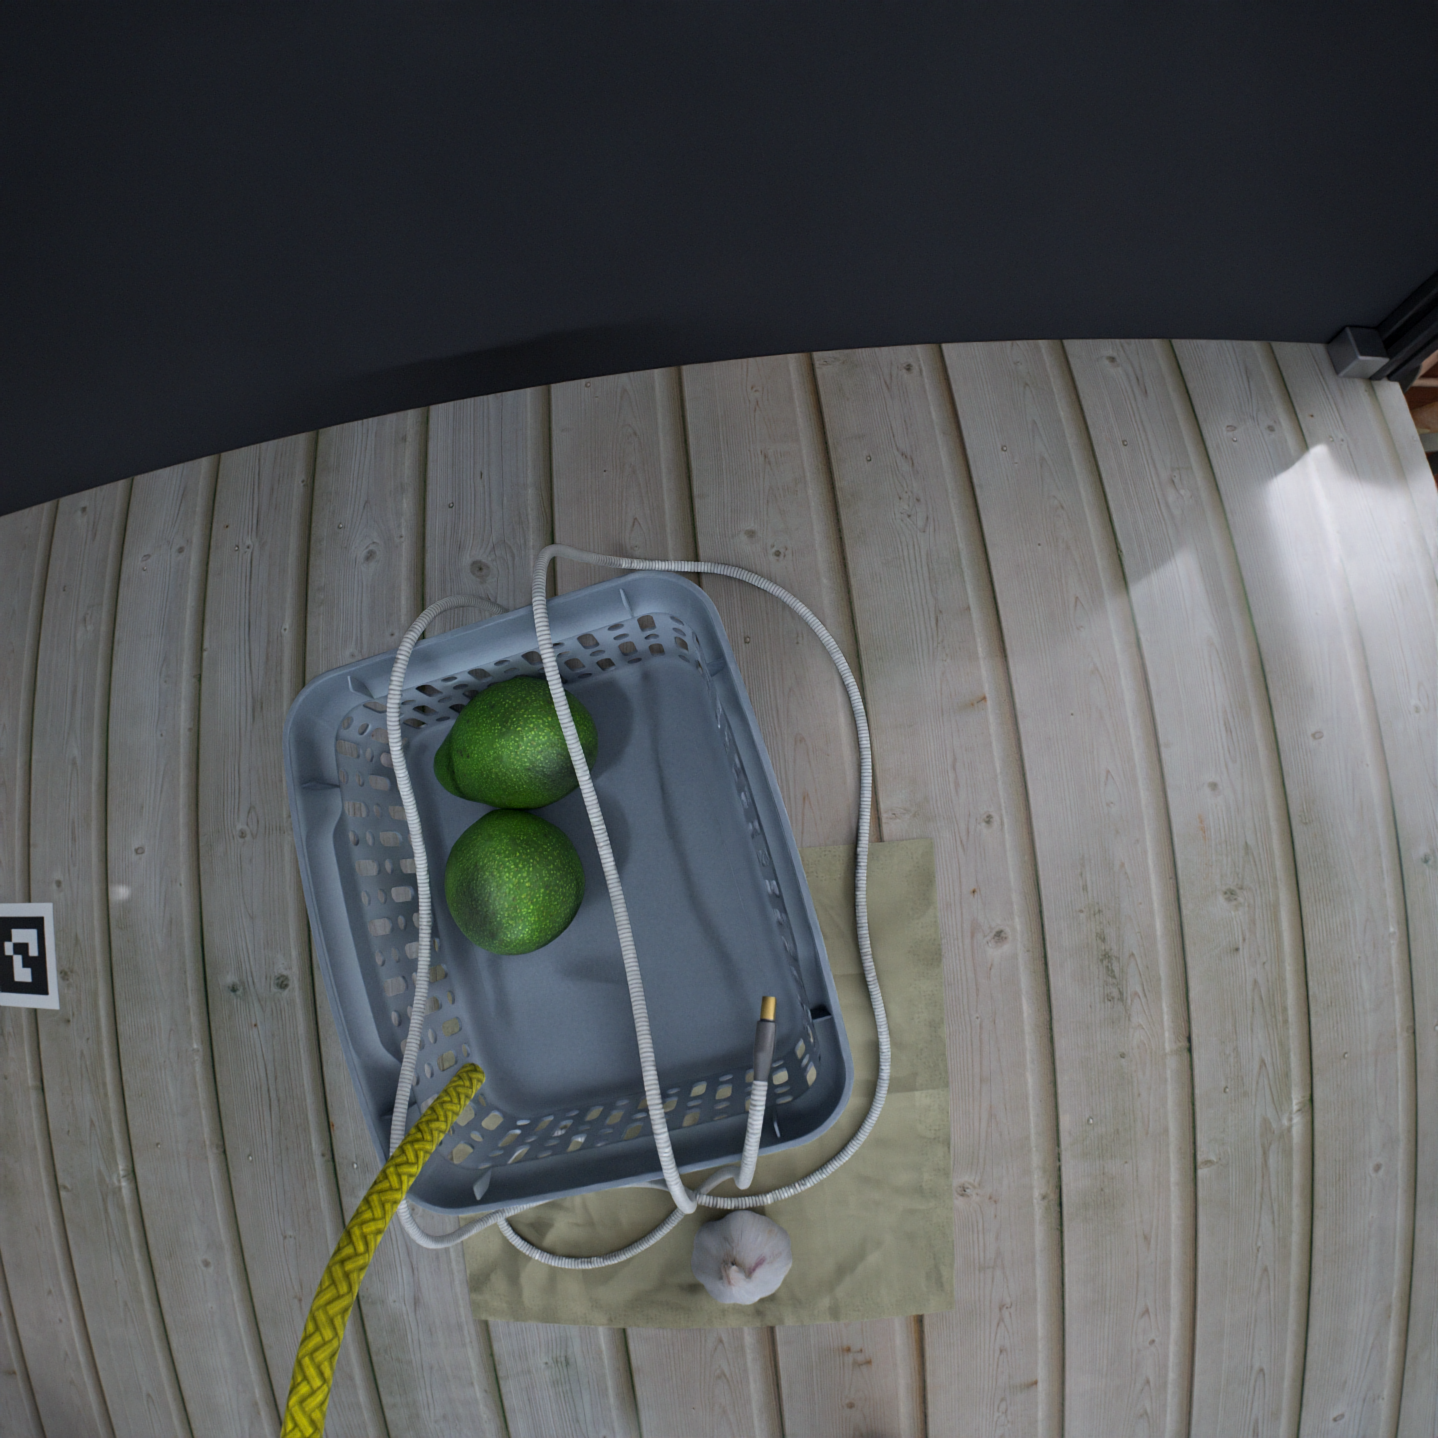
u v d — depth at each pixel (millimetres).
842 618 431
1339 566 418
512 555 450
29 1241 387
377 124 259
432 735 428
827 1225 372
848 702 423
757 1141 277
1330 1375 327
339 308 366
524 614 334
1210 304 412
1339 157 283
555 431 463
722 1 226
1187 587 422
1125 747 409
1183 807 400
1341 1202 350
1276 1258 347
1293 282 384
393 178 289
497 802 370
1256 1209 355
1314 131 270
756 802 327
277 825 430
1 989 421
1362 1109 359
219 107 231
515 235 338
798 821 413
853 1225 370
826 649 429
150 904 426
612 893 331
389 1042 323
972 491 440
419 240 330
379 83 240
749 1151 277
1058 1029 384
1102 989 386
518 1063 393
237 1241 385
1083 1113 375
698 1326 364
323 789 346
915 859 405
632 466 455
